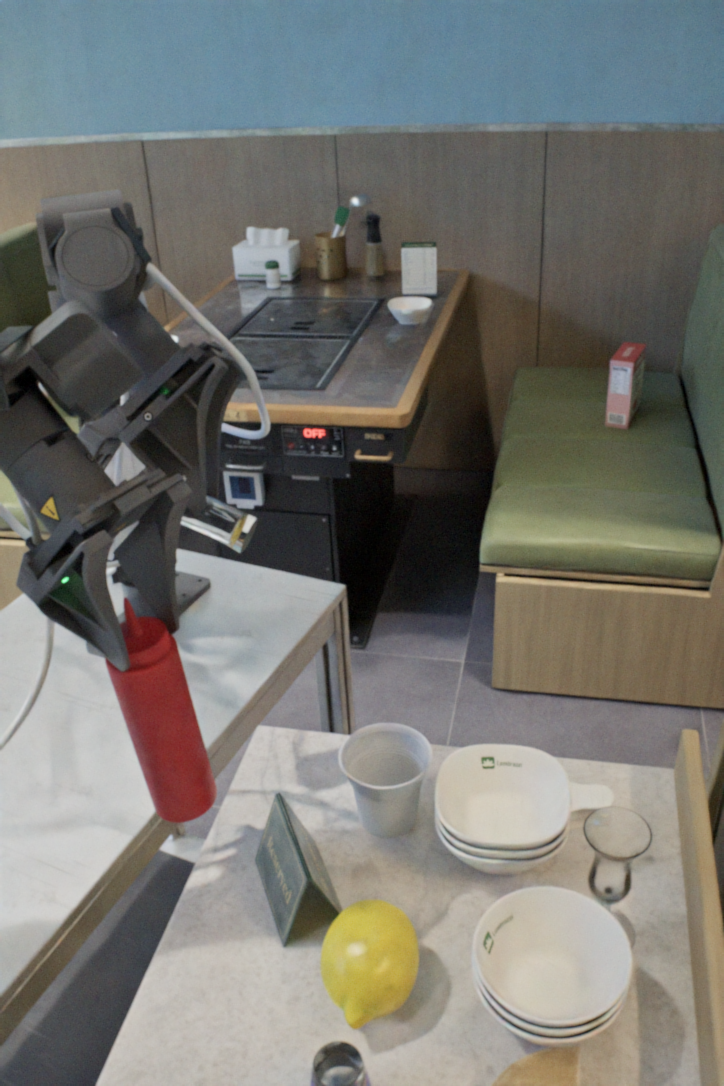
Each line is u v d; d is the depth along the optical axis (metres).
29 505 0.633
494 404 3.248
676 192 2.774
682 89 2.642
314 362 2.272
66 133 3.075
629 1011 0.687
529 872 0.808
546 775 0.829
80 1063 1.257
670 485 2.323
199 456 0.729
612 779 0.900
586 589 2.110
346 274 2.980
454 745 2.155
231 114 2.940
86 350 0.615
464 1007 0.698
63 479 0.619
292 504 2.361
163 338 0.735
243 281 2.990
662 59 2.613
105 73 2.948
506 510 2.238
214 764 1.042
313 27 2.758
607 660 2.198
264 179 3.008
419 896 0.791
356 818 0.872
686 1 2.523
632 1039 0.667
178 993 0.717
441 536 2.999
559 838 0.762
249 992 0.716
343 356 2.290
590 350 3.080
